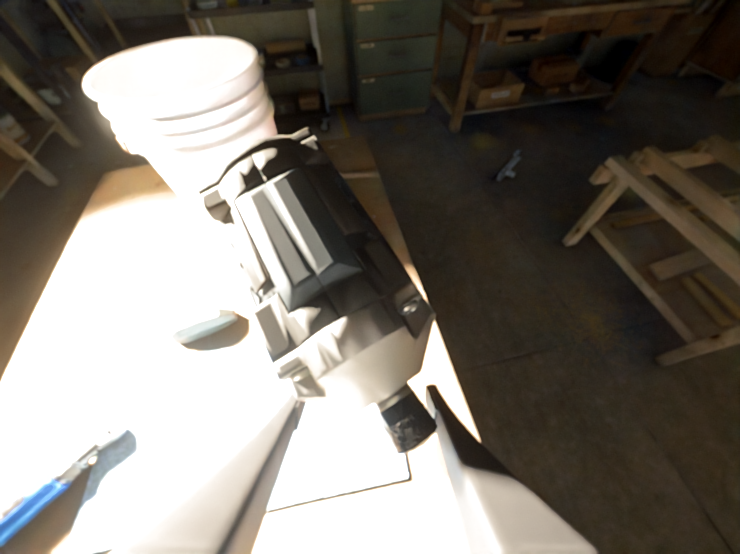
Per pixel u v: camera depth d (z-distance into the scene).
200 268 0.713
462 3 1.942
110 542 0.425
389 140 2.422
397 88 2.383
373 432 0.503
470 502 0.067
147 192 0.878
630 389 1.285
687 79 3.006
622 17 1.984
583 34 2.696
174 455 0.486
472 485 0.069
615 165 1.282
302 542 0.426
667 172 1.240
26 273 1.685
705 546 0.992
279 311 0.090
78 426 0.517
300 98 2.342
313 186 0.104
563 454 1.150
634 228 1.592
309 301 0.086
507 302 1.540
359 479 0.465
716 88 2.887
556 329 1.450
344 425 0.509
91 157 2.335
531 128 2.502
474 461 0.076
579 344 1.405
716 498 1.065
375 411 0.522
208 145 0.520
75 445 0.500
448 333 1.445
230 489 0.065
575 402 1.257
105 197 0.867
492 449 1.162
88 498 0.455
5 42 2.486
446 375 0.560
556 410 1.240
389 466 0.474
